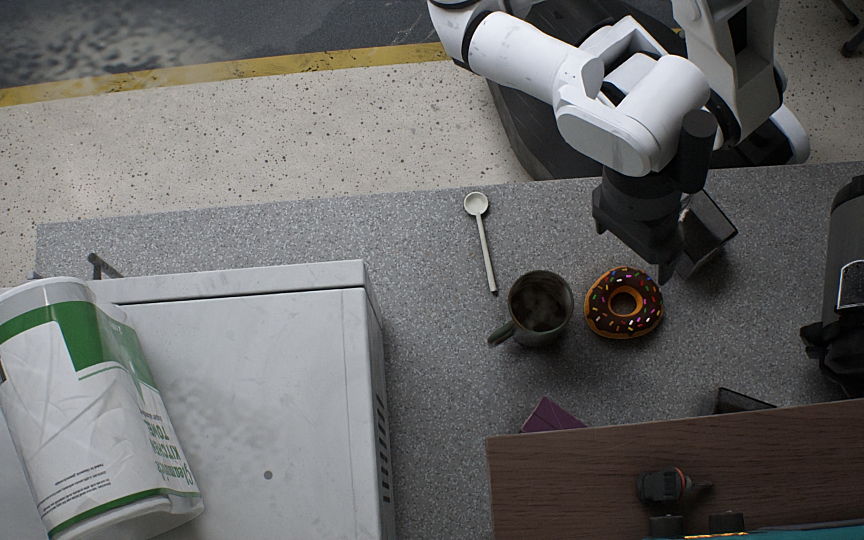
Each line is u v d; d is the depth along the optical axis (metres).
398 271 1.348
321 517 1.008
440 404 1.303
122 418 0.837
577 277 1.341
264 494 1.014
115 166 2.368
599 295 1.296
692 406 1.295
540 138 2.179
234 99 2.403
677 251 1.111
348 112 2.387
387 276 1.347
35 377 0.815
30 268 2.310
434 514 1.268
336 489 1.015
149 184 2.354
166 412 0.984
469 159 2.351
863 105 2.368
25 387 0.814
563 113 0.970
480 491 1.275
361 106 2.390
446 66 2.411
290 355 1.050
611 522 0.787
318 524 1.006
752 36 1.634
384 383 1.267
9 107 2.417
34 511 1.013
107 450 0.810
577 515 0.790
